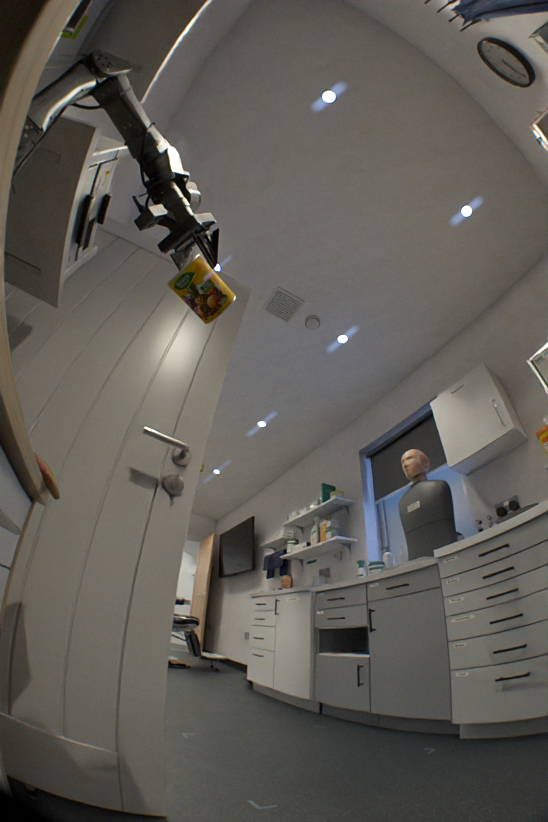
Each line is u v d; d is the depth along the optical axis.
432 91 1.049
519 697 0.487
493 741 0.422
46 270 0.544
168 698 1.070
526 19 0.241
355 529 2.306
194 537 4.776
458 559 1.033
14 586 0.336
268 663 1.654
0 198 0.089
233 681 1.902
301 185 1.519
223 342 1.134
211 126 1.238
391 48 0.885
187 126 1.220
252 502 4.230
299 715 1.100
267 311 2.133
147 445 0.737
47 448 0.555
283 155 1.388
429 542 1.420
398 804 0.212
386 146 1.327
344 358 2.452
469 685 0.662
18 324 0.643
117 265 1.030
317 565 2.469
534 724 0.381
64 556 0.452
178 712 0.883
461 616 0.879
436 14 0.484
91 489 0.579
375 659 1.098
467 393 1.703
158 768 0.221
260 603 2.060
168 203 0.470
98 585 0.463
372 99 1.131
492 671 0.637
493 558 0.909
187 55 0.763
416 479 1.758
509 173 1.325
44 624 0.331
